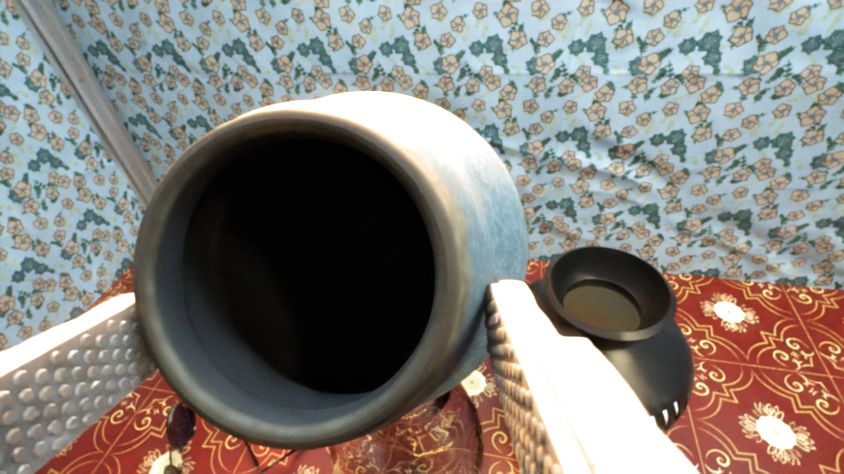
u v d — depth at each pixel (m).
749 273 0.597
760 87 0.442
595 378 0.072
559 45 0.458
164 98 0.621
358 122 0.106
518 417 0.081
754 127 0.469
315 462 0.469
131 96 0.632
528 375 0.076
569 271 0.373
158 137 0.674
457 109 0.532
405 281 0.282
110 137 0.656
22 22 0.553
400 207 0.281
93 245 0.670
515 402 0.087
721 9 0.406
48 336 0.100
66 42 0.582
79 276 0.653
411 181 0.104
